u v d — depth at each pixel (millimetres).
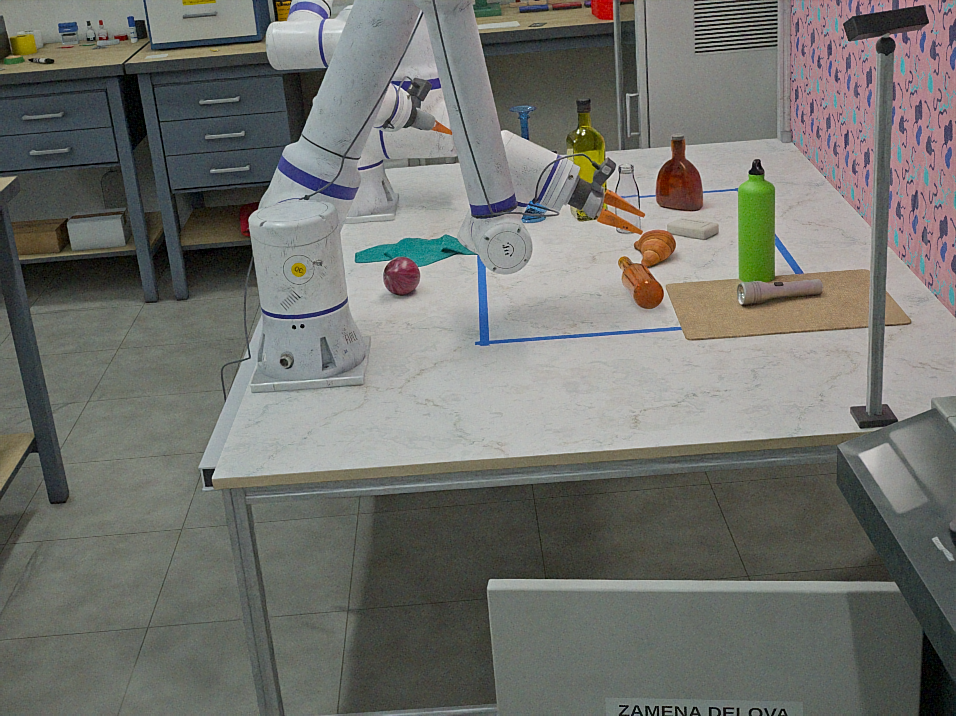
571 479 2159
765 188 2693
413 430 2252
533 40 4859
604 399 2306
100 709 2800
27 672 2945
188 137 4940
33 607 3192
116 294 5301
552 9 5202
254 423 2328
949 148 2483
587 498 3471
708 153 3776
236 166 4985
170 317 5003
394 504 3523
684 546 3216
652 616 1376
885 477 1193
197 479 3748
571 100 5601
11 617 3158
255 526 3472
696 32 3979
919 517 1123
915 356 2371
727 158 3710
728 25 3974
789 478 3485
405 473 2142
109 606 3169
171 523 3523
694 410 2238
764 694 1392
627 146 4691
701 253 2980
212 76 4869
